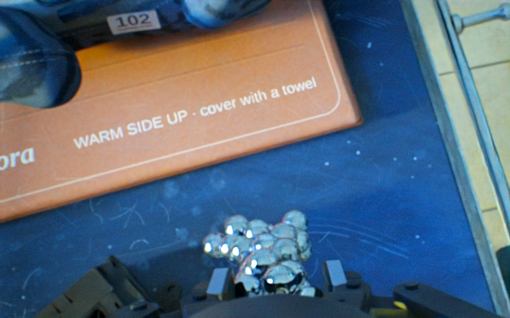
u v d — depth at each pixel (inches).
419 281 22.52
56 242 21.29
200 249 21.84
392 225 22.89
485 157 25.92
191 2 18.63
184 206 22.14
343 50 24.33
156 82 22.45
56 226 21.41
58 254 21.20
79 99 21.95
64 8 19.46
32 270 20.96
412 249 22.77
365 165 23.32
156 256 21.60
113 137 21.77
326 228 22.57
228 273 10.18
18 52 17.30
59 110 21.76
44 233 21.31
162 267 21.54
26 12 19.16
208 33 23.14
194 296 8.79
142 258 21.52
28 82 17.26
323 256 22.31
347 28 24.58
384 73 24.31
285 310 5.15
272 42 23.37
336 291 8.97
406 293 8.76
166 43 22.85
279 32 23.50
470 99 26.38
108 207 21.80
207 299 8.84
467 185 25.46
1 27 18.23
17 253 21.03
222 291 9.30
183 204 22.15
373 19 24.81
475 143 56.75
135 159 21.68
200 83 22.64
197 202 22.23
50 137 21.50
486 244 24.90
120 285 19.30
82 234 21.46
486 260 25.27
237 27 23.34
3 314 20.50
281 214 22.49
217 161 22.28
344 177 23.11
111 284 19.33
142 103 22.19
